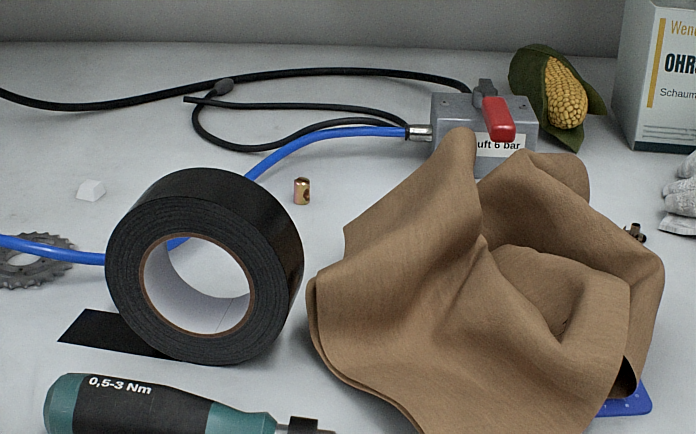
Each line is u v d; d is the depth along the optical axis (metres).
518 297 0.473
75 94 0.862
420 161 0.744
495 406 0.462
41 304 0.543
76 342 0.510
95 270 0.580
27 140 0.762
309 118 0.819
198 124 0.785
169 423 0.410
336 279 0.480
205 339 0.488
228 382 0.485
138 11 1.002
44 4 0.998
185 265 0.590
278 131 0.791
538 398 0.468
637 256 0.512
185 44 1.007
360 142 0.775
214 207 0.449
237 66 0.942
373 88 0.894
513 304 0.468
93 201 0.664
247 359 0.489
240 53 0.981
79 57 0.963
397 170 0.728
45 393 0.468
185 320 0.494
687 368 0.504
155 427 0.408
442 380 0.479
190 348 0.493
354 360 0.494
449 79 0.852
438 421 0.432
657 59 0.739
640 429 0.457
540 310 0.490
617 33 1.008
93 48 0.991
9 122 0.797
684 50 0.733
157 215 0.458
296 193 0.666
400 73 0.899
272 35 1.015
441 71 0.947
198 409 0.416
